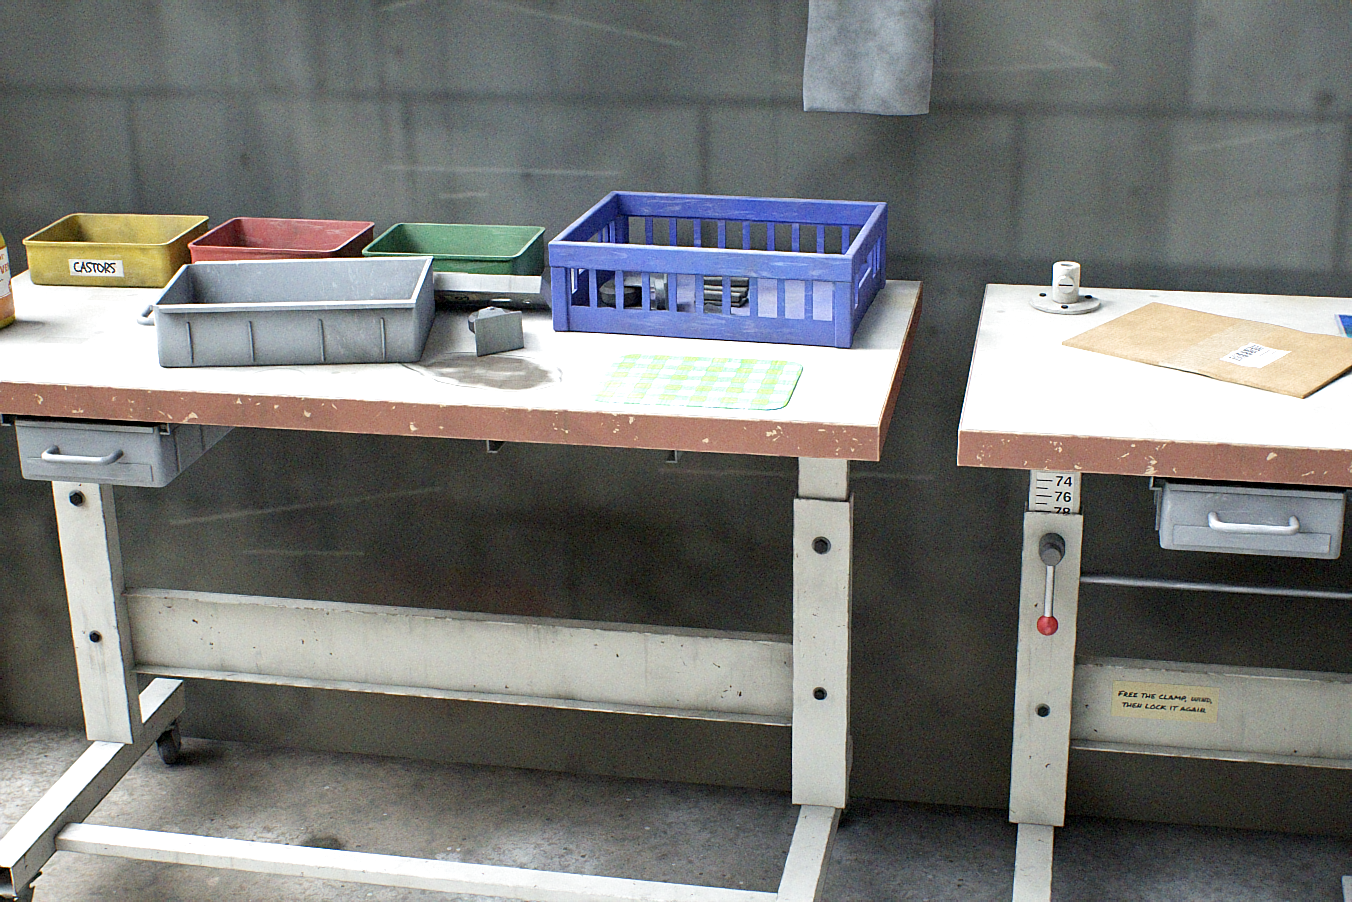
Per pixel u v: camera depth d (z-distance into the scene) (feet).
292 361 7.400
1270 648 8.704
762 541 9.013
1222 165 8.026
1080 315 7.834
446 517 9.292
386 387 7.153
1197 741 8.157
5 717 10.214
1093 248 8.249
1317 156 7.937
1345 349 7.288
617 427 6.880
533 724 9.590
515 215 8.705
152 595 8.851
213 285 7.895
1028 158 8.173
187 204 9.000
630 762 9.555
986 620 8.929
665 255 7.517
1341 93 7.834
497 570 9.336
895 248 8.418
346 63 8.616
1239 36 7.837
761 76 8.276
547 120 8.526
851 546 8.106
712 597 9.161
